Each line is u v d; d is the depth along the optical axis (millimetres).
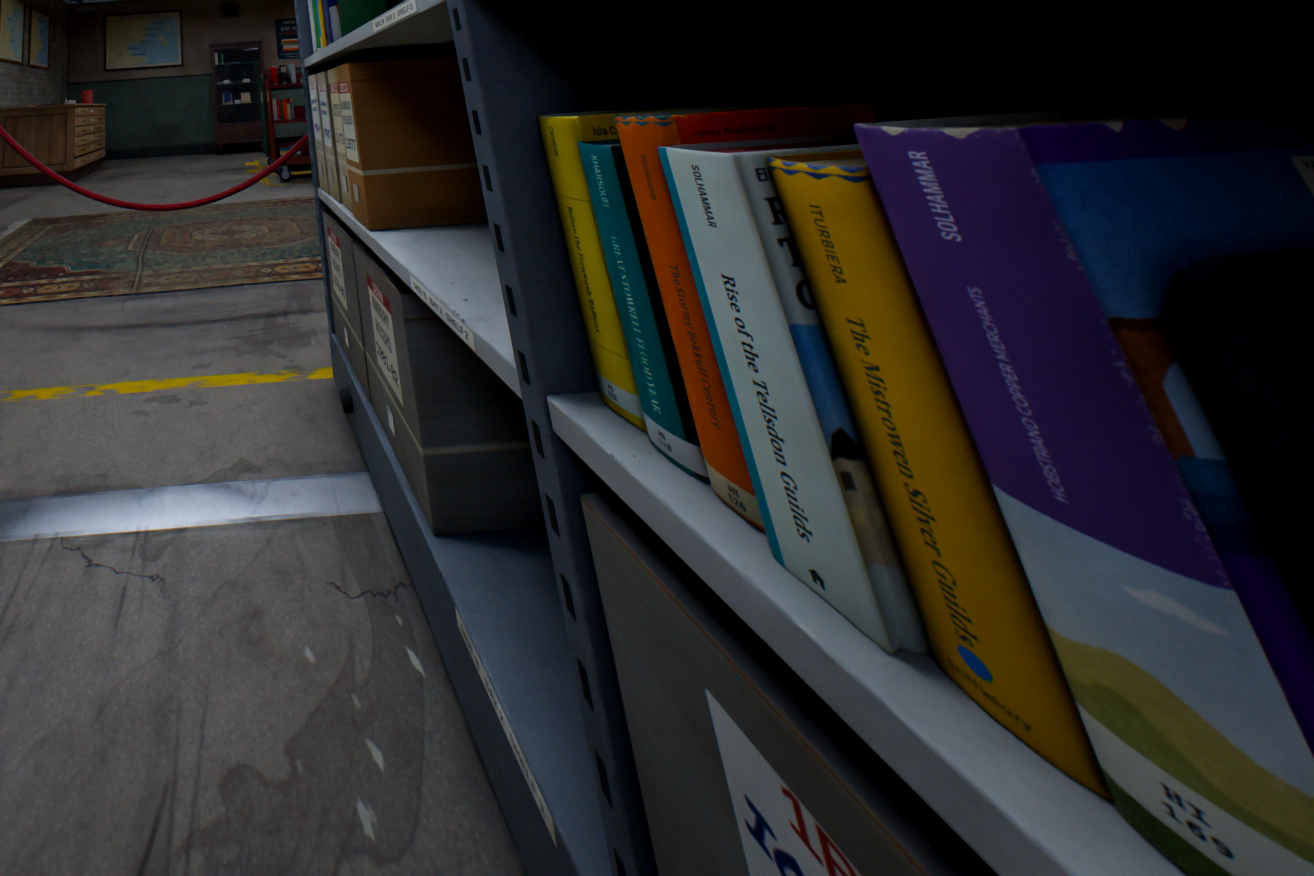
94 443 1010
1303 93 219
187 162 6040
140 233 2696
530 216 381
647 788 284
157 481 895
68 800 486
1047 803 144
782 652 202
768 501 222
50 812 479
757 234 221
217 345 1387
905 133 174
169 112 7230
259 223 2739
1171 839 131
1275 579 125
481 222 803
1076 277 144
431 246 700
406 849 440
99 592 695
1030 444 151
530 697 439
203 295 1760
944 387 172
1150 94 255
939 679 175
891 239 184
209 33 7537
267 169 1553
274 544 752
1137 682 135
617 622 299
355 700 551
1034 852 138
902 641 185
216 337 1435
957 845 171
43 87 6359
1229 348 132
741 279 227
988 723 163
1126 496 136
